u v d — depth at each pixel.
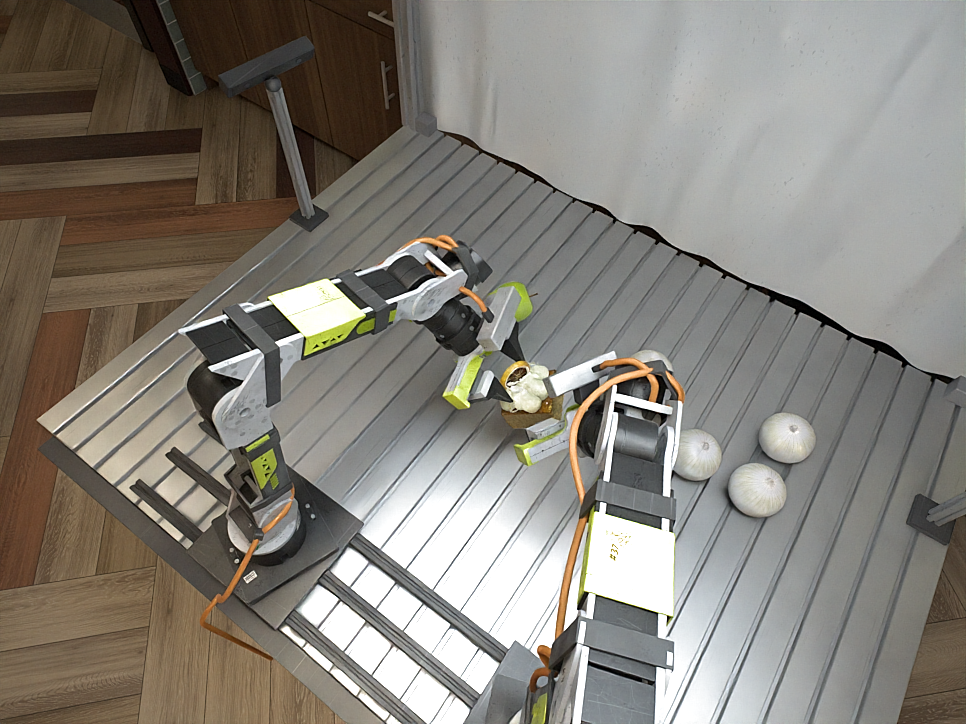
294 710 1.521
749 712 0.867
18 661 1.562
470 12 1.240
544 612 0.927
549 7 1.127
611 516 0.535
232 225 2.355
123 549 1.711
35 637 1.591
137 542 1.721
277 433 0.690
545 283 1.261
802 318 1.234
